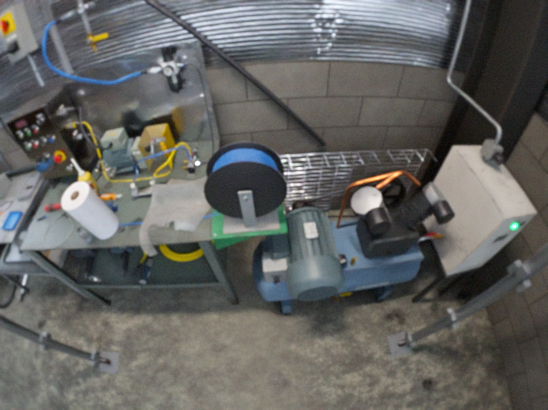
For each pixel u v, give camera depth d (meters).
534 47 0.600
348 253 1.189
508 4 0.681
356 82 1.183
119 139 1.026
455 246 1.066
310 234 1.004
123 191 1.085
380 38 0.995
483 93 1.114
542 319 0.852
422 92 1.224
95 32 0.830
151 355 1.340
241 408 1.156
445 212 0.867
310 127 1.393
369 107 1.304
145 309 1.534
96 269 1.321
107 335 1.402
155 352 1.354
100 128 1.133
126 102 1.051
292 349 1.368
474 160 0.952
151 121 1.155
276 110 1.292
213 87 1.155
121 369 1.266
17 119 0.786
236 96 1.208
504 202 0.791
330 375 1.256
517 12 0.651
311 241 1.004
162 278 1.290
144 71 0.906
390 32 0.968
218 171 0.725
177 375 1.270
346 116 1.346
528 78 0.729
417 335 1.095
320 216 1.078
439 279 1.200
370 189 0.957
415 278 1.596
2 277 1.619
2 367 1.085
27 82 0.898
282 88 1.194
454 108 1.281
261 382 1.251
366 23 0.940
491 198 0.814
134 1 0.771
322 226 1.047
